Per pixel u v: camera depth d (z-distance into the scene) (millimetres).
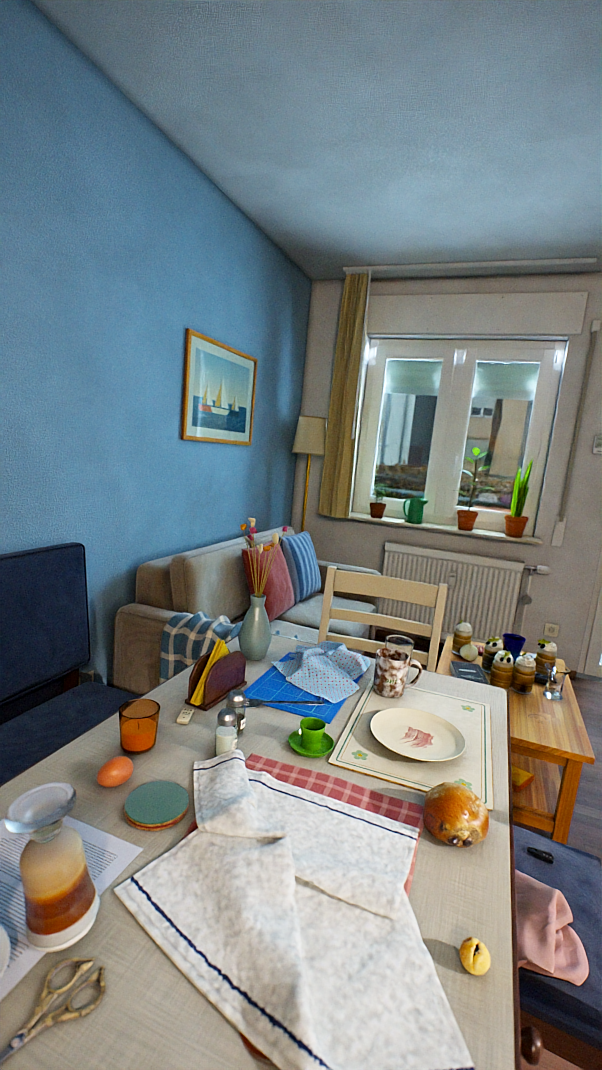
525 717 1834
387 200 2348
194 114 1858
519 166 1990
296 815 781
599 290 2949
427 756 955
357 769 910
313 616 2710
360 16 1377
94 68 1654
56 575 1661
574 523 3152
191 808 781
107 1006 501
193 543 2624
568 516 3159
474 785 896
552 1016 809
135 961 547
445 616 3389
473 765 955
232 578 2430
